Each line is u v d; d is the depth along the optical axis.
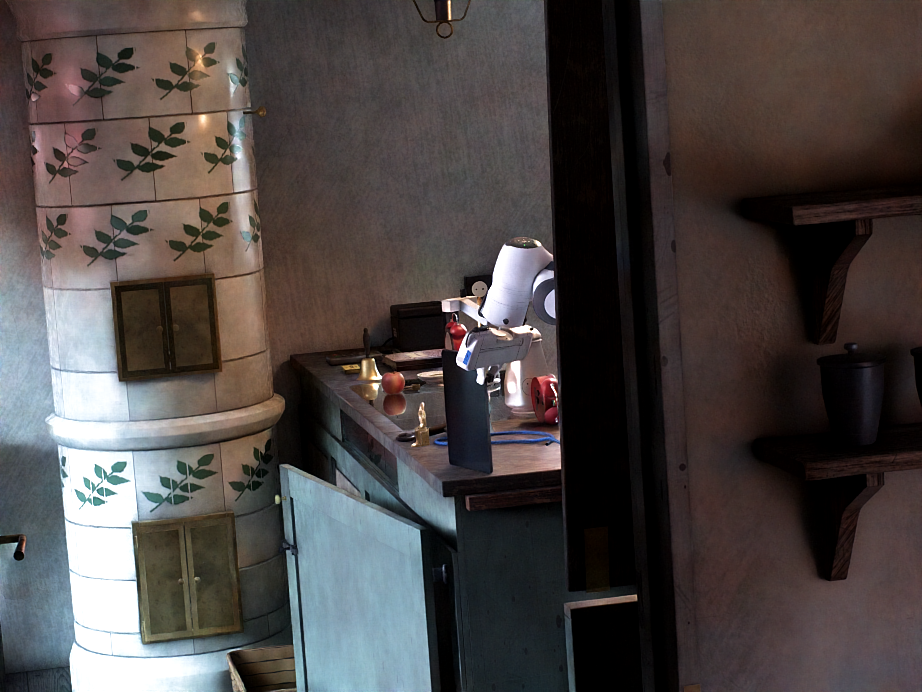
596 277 3.663
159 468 6.301
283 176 6.987
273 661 6.263
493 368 4.809
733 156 2.886
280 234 7.004
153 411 6.281
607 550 3.767
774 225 2.908
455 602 4.825
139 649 6.378
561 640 4.882
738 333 2.914
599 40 3.580
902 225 2.944
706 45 2.863
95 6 6.130
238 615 6.375
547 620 4.870
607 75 2.997
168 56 6.185
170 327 6.246
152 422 6.276
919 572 3.003
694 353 2.904
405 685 5.006
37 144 6.337
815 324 2.917
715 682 2.960
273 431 6.559
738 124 2.883
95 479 6.358
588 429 3.716
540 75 7.121
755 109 2.886
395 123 7.041
